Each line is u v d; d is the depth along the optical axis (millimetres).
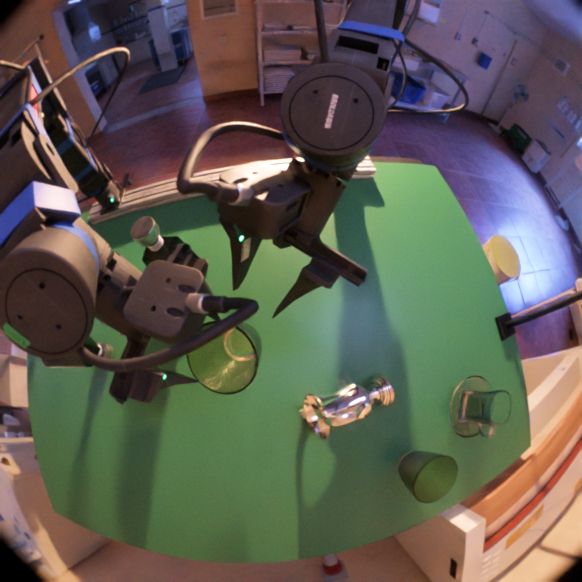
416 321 424
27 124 56
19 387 582
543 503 170
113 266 143
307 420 315
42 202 70
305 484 300
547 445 288
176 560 430
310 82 103
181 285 130
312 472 310
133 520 218
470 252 501
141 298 122
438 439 331
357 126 109
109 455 276
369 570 381
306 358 390
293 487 297
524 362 1062
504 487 263
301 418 324
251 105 2271
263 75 2042
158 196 479
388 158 620
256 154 1870
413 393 369
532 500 203
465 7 1027
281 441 331
